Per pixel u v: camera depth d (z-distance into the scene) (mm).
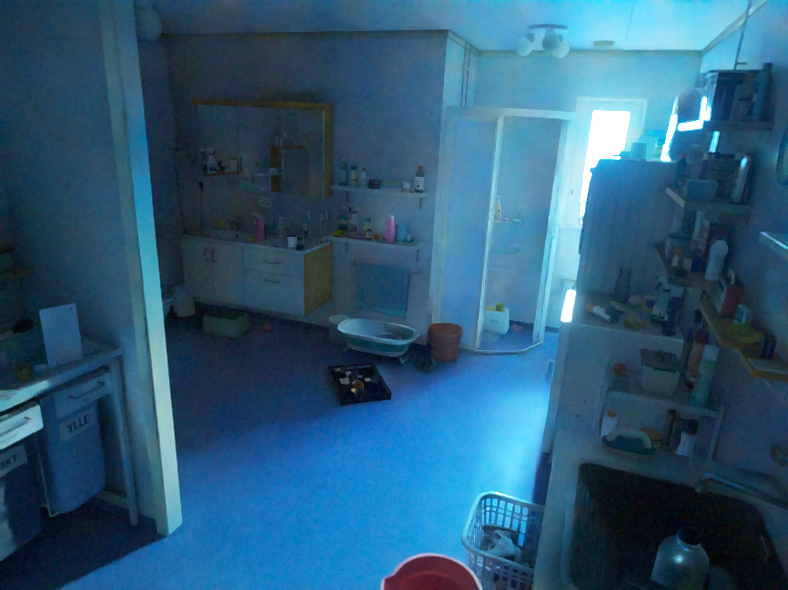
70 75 1887
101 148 1926
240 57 4383
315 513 2570
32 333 2033
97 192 1992
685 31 3409
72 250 2125
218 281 4483
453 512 2622
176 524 2429
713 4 2711
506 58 4571
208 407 3468
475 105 4768
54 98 1943
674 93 4198
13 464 1895
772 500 1157
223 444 3081
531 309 5089
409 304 4435
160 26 3172
